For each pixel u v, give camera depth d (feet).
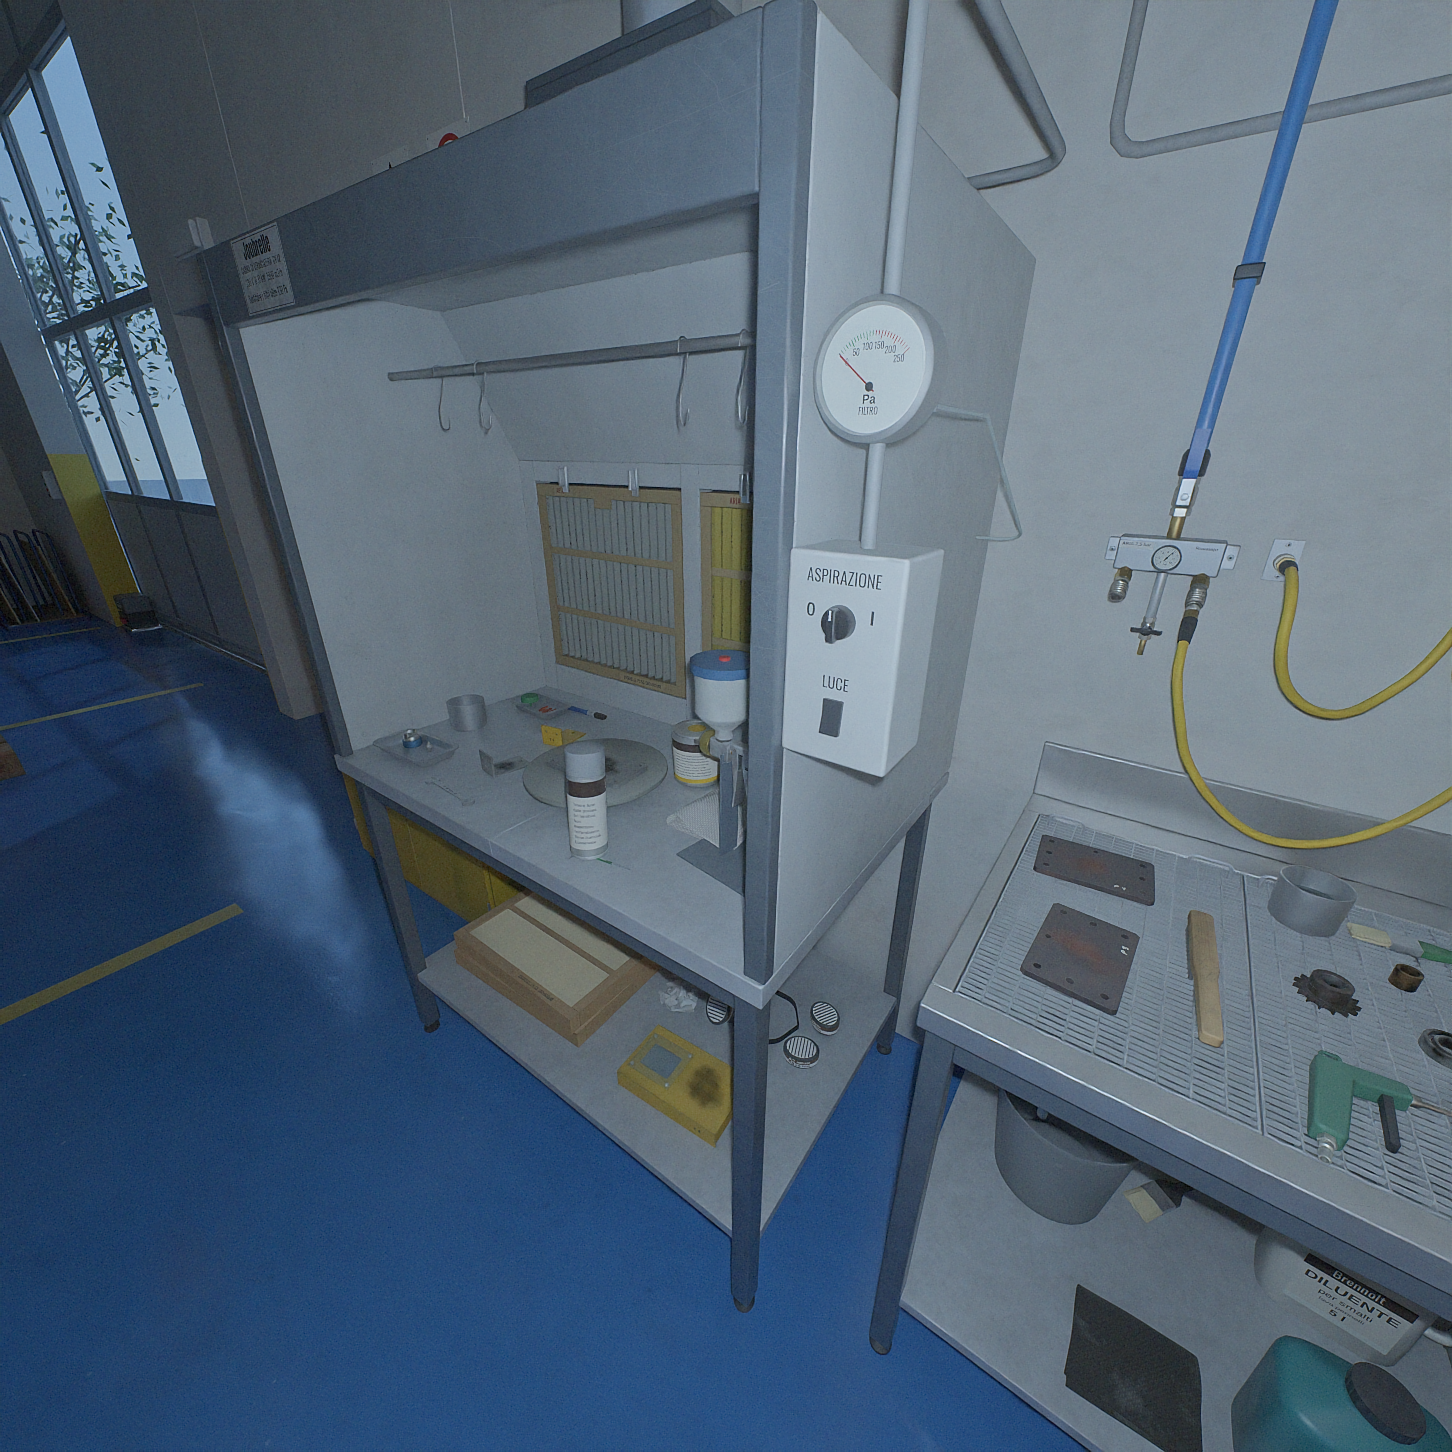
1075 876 3.432
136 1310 4.000
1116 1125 2.304
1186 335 3.211
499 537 5.399
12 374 16.588
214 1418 3.558
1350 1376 2.682
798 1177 4.783
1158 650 3.734
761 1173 3.538
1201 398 3.257
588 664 5.733
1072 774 4.143
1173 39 2.905
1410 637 3.103
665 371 3.915
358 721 4.796
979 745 4.569
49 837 8.834
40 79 12.166
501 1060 5.674
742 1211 3.587
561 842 3.726
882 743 2.044
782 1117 4.459
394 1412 3.589
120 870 8.162
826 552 1.942
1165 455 3.417
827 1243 4.384
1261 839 3.339
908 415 1.719
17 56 12.181
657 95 1.724
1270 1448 2.814
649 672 5.356
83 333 15.420
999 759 4.517
